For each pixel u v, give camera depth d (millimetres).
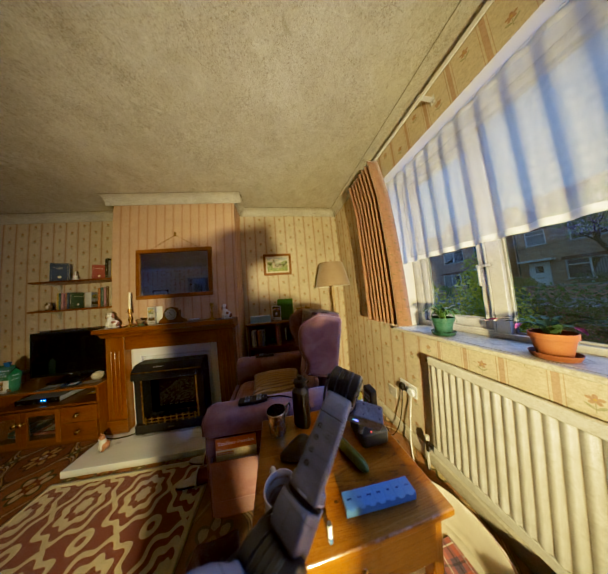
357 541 297
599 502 362
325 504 362
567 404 438
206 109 850
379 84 794
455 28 596
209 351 1510
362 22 586
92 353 1391
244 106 856
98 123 844
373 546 291
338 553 283
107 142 954
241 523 710
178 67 670
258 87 776
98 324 1620
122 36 564
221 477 629
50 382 1279
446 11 562
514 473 520
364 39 632
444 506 333
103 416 1260
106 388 1310
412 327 1097
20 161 989
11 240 1531
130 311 1351
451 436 743
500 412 560
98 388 1248
